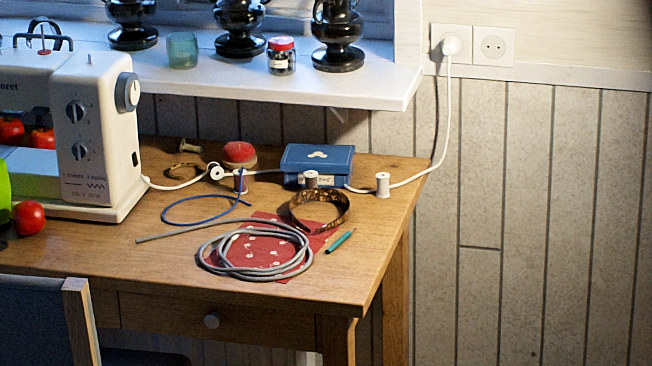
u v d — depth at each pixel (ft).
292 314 8.950
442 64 10.058
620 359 10.711
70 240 9.387
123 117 9.499
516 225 10.460
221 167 10.281
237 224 9.524
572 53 9.810
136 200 9.763
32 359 8.034
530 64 9.898
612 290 10.488
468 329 10.924
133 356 9.793
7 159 9.848
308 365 11.096
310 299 8.678
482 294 10.768
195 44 10.552
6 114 9.720
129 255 9.194
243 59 10.267
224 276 8.932
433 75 10.131
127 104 9.348
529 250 10.519
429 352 11.095
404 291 10.545
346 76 9.941
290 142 10.629
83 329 7.855
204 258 9.131
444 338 11.009
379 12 10.571
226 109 10.645
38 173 9.643
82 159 9.424
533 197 10.334
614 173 10.102
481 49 9.929
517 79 9.968
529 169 10.250
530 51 9.880
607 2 9.598
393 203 9.729
